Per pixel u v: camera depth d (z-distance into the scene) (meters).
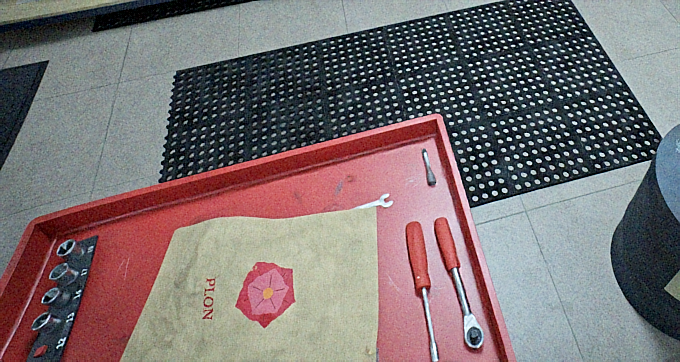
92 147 2.008
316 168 1.030
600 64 2.172
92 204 0.946
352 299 0.861
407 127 1.032
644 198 1.339
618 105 2.019
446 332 0.824
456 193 0.958
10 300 0.878
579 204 1.764
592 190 1.797
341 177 1.014
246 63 2.251
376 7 2.480
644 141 1.910
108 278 0.909
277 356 0.812
